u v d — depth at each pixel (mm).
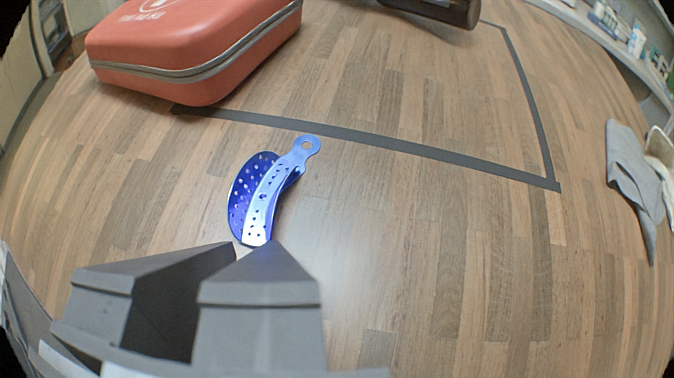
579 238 196
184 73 196
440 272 182
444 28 342
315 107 249
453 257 188
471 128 247
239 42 215
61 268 157
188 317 81
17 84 1194
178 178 209
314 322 53
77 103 261
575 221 204
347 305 170
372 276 180
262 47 252
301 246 188
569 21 515
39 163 210
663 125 565
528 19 420
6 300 71
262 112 245
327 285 176
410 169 221
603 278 176
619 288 169
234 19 198
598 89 329
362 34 316
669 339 106
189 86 209
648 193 213
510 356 152
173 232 186
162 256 87
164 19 190
